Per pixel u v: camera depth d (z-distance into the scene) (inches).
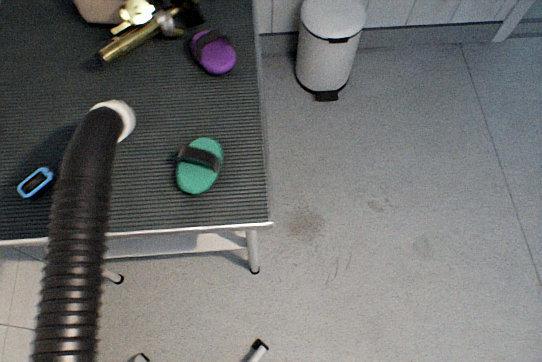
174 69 34.41
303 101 71.96
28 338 46.40
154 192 29.90
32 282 47.99
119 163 30.83
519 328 57.00
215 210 29.38
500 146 68.62
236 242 49.00
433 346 55.97
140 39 32.00
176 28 33.62
